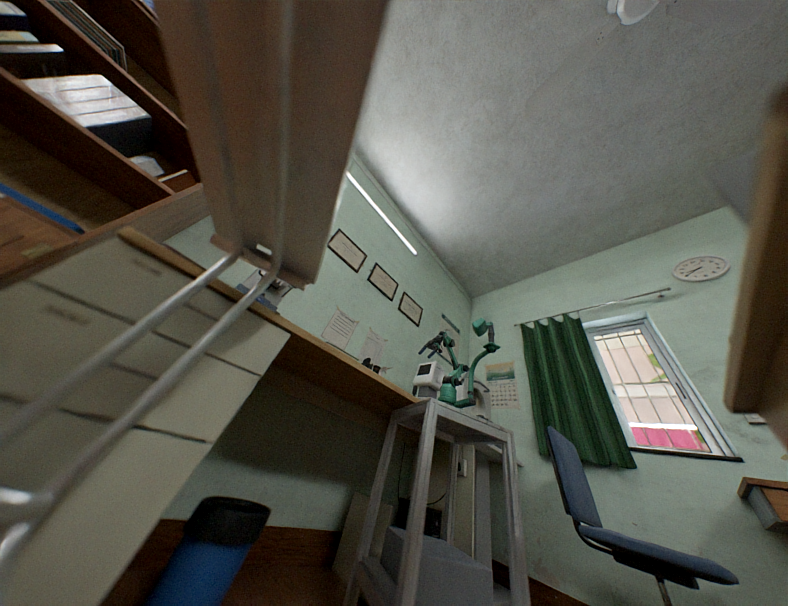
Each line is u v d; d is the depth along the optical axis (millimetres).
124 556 440
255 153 491
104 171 856
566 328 2175
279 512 1045
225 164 464
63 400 440
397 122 2076
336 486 1255
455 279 3372
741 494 1156
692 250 2006
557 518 1572
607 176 2046
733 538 1158
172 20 365
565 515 1556
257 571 911
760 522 1140
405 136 2141
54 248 630
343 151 445
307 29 328
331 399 1325
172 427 525
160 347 547
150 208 810
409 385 1929
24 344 430
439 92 1866
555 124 1861
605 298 2233
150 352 534
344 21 321
